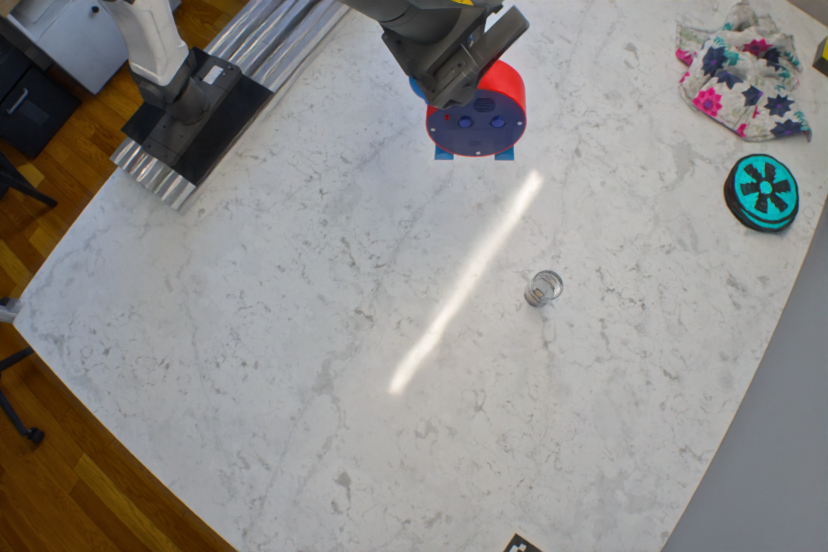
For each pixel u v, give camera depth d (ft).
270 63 2.398
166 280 2.249
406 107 2.421
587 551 1.810
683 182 2.214
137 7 1.311
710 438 1.893
